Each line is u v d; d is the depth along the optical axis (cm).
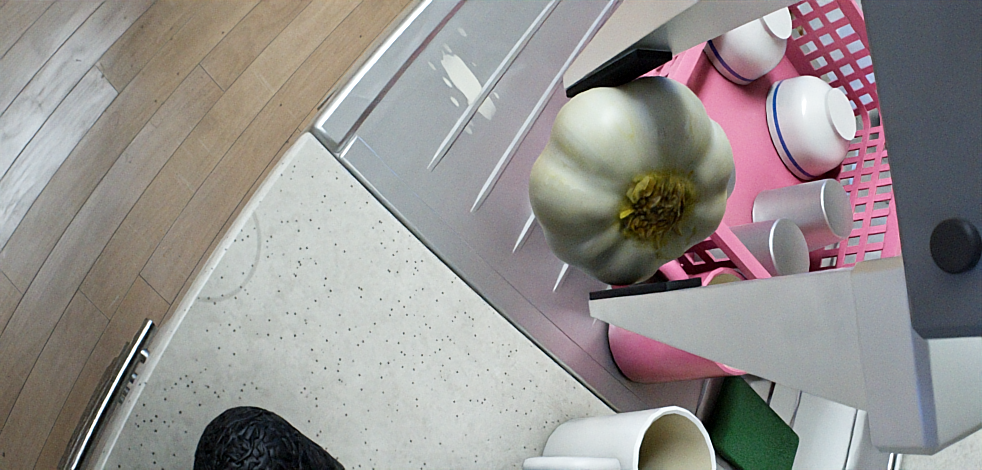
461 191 45.3
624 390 53.0
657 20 14.6
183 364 28.2
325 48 121.1
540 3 54.0
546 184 15.7
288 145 112.5
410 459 38.1
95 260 79.1
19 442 61.6
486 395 43.4
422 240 42.2
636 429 41.5
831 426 74.8
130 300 83.6
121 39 85.4
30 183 69.8
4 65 65.3
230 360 30.5
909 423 10.1
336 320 36.2
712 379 61.6
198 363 28.9
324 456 29.0
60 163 74.9
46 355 69.0
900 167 8.7
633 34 15.3
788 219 61.5
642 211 16.6
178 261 92.0
